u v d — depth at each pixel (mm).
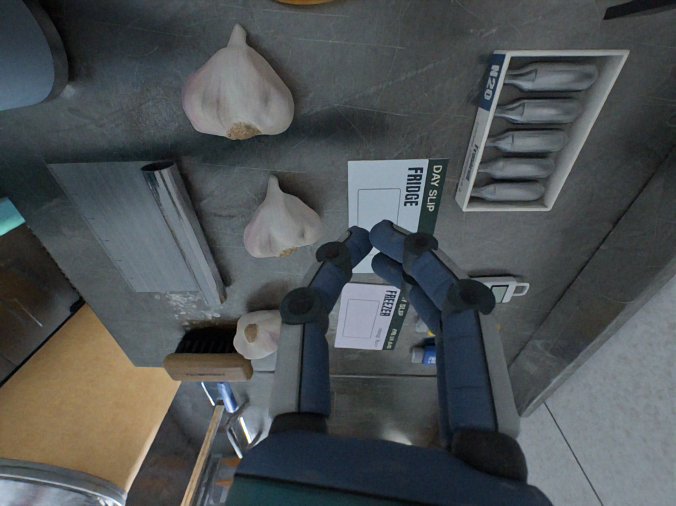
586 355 300
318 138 222
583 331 299
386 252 118
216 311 349
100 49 188
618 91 201
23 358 1297
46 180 244
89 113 212
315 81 198
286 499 56
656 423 246
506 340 383
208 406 2464
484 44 185
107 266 304
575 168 236
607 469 288
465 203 232
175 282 316
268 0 172
